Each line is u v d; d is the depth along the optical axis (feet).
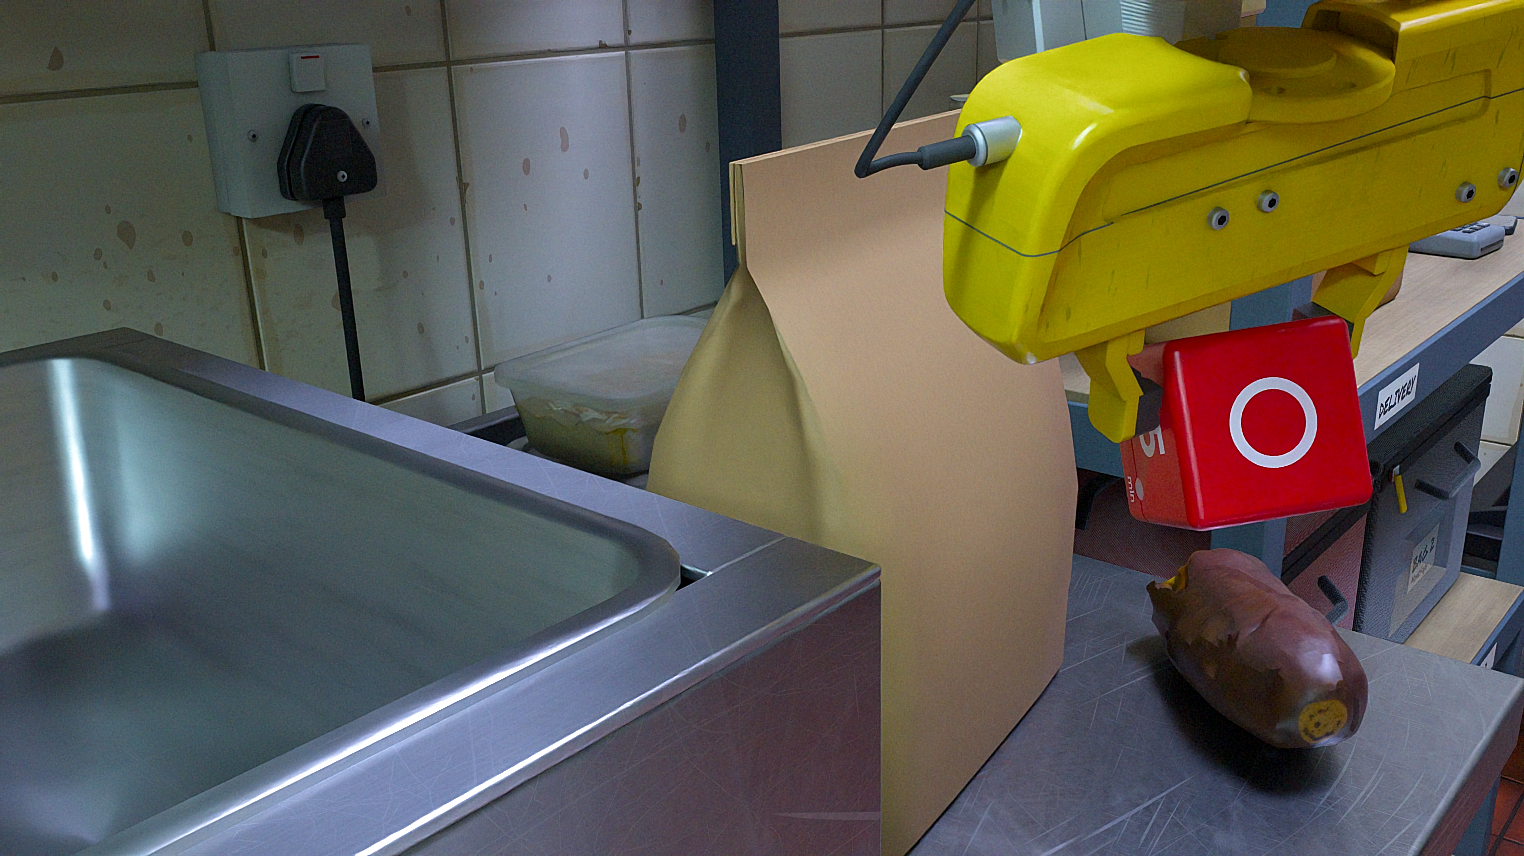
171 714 1.432
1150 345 1.409
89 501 1.611
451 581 1.178
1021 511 1.914
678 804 0.865
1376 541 4.140
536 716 0.803
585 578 1.057
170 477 1.502
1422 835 1.782
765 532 1.056
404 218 2.759
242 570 1.428
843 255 1.686
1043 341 1.212
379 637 1.271
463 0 2.765
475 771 0.749
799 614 0.928
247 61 2.320
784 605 0.934
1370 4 1.288
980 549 1.795
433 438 1.292
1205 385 1.348
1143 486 1.472
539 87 2.957
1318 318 1.366
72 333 2.301
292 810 0.718
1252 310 2.567
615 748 0.808
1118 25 1.367
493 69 2.855
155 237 2.377
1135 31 1.357
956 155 1.131
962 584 1.753
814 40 3.628
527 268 3.029
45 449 1.587
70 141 2.238
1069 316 1.214
